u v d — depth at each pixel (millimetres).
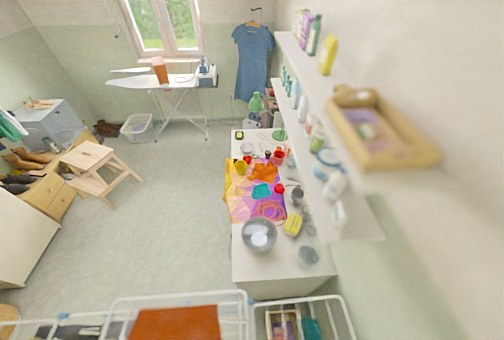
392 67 649
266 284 1221
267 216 1327
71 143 2373
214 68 2611
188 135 3304
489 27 397
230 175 1568
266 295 1508
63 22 2397
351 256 955
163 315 840
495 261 405
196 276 1865
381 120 636
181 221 2246
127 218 2270
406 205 619
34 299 1738
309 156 996
